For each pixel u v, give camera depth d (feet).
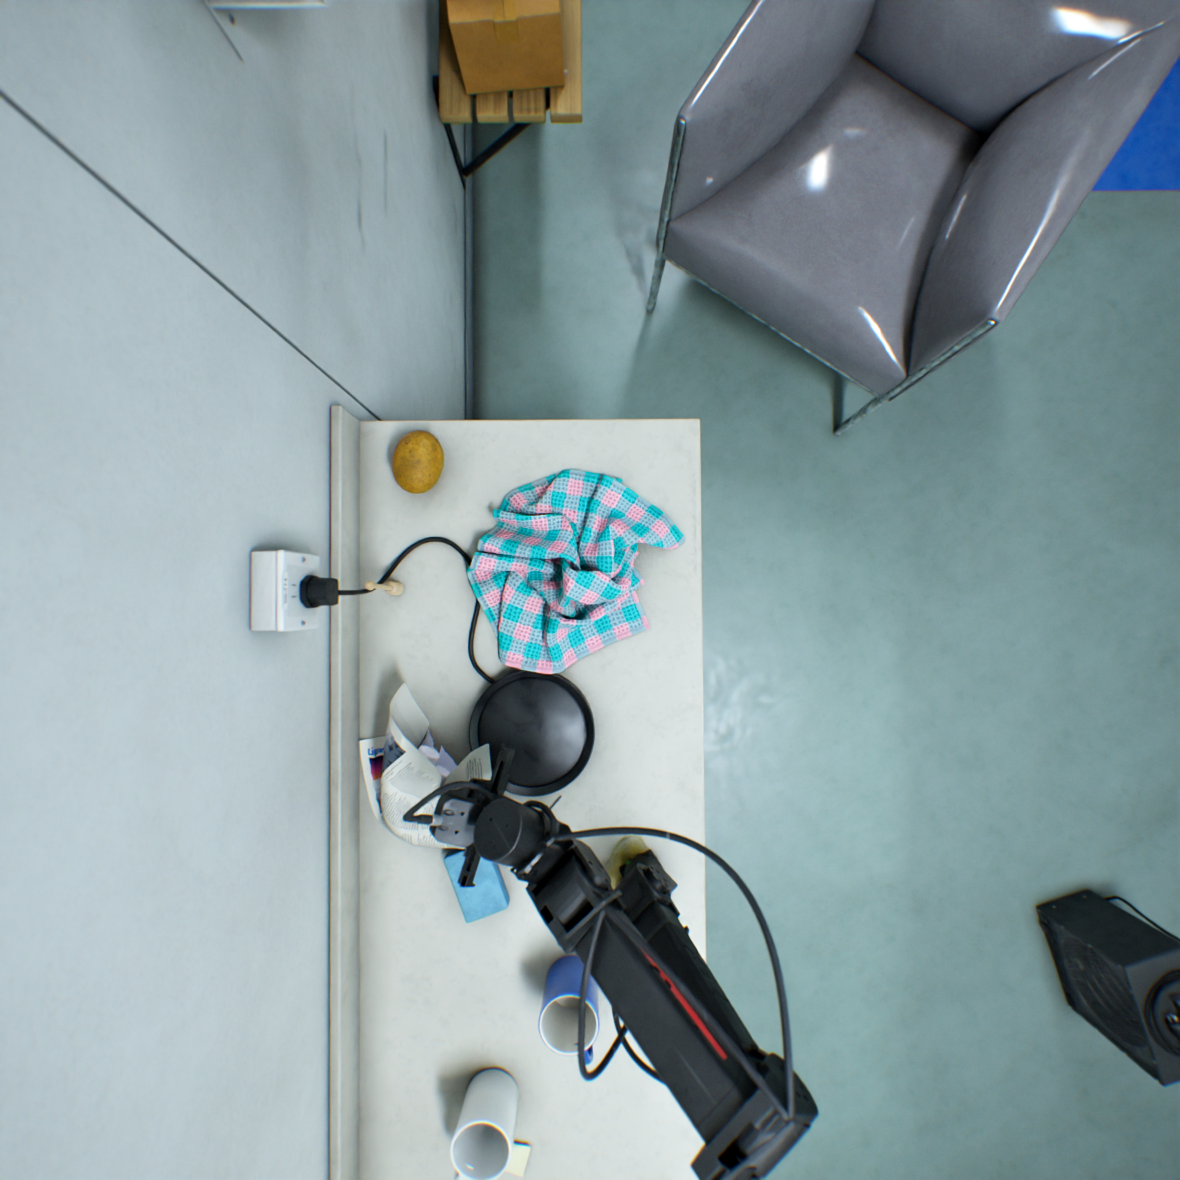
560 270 5.927
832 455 5.889
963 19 3.863
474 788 2.243
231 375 2.018
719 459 5.888
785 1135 1.750
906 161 4.286
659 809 2.949
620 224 5.937
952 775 5.824
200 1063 1.836
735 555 5.868
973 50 3.939
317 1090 2.595
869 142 4.279
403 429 2.988
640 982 1.867
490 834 2.082
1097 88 3.616
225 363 1.986
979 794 5.820
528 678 2.916
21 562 1.276
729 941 5.788
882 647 5.850
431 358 4.495
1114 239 5.937
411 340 4.007
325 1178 2.664
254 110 2.167
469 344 5.753
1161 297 5.925
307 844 2.522
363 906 2.938
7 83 1.253
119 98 1.549
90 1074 1.439
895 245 4.310
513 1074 2.921
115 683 1.522
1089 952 5.665
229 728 1.993
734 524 5.874
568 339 5.912
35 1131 1.298
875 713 5.836
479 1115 2.636
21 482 1.277
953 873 5.804
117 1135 1.518
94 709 1.458
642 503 2.961
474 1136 2.792
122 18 1.561
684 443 2.987
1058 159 3.600
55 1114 1.346
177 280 1.760
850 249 4.306
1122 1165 5.746
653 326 5.915
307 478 2.546
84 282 1.439
